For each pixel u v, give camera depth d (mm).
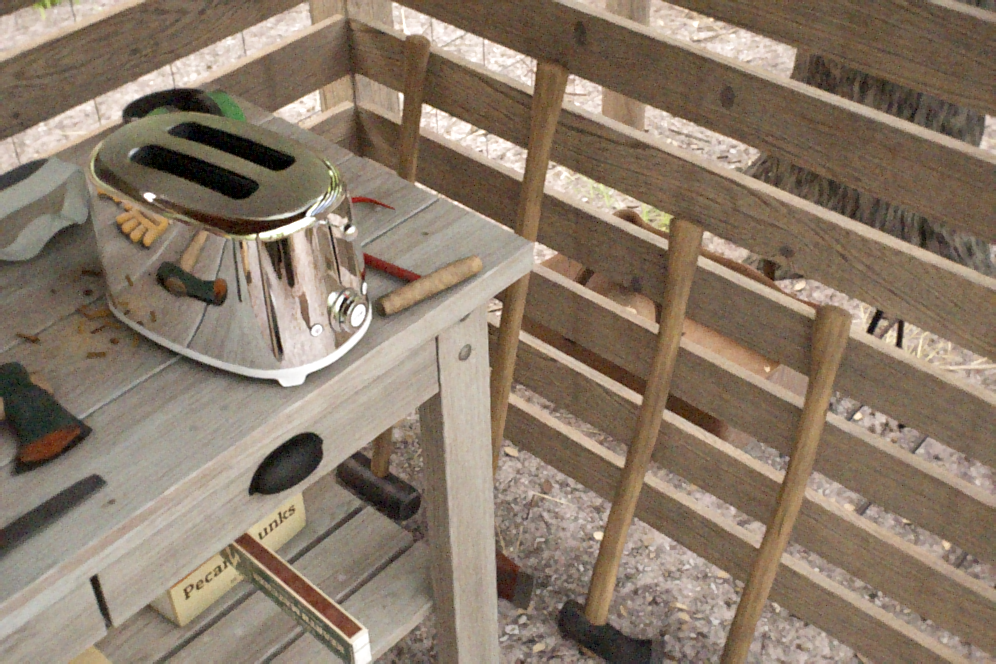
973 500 1710
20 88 1715
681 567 2289
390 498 2351
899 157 1532
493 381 2078
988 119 3402
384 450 2350
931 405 1680
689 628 2182
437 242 1557
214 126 1385
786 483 1816
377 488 2370
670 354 1866
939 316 1604
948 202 1517
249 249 1266
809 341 1769
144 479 1270
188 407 1347
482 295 1518
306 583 1723
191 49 1896
